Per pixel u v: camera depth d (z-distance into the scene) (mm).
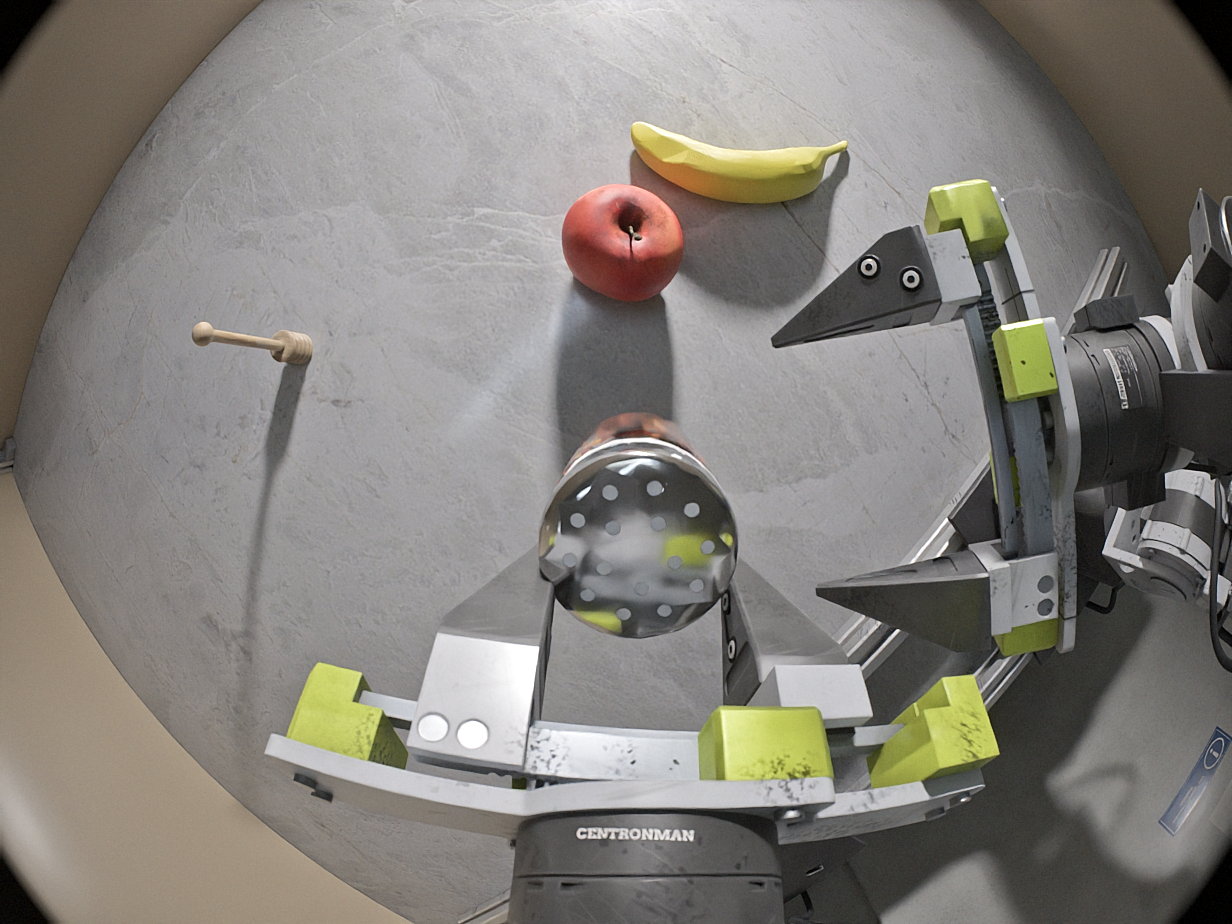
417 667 331
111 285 281
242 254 289
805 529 330
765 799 74
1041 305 317
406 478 315
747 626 133
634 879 64
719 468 322
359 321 301
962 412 325
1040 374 117
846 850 333
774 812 76
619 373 312
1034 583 127
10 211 128
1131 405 101
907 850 603
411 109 283
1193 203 194
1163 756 292
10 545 247
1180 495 167
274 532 315
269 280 293
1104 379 107
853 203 303
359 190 289
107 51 122
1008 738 616
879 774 104
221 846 282
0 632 175
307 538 317
